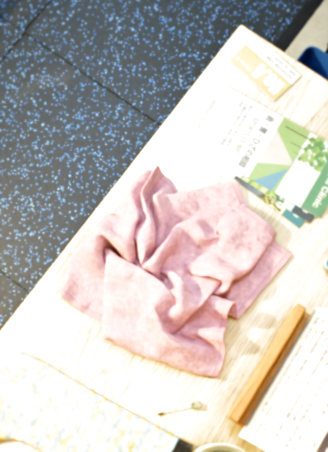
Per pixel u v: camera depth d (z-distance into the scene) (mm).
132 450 863
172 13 1796
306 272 926
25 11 1793
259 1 1806
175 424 878
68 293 906
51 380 882
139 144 1709
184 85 1748
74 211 1667
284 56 1001
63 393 878
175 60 1764
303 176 954
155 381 890
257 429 815
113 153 1703
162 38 1778
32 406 874
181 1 1804
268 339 904
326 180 953
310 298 918
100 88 1744
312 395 751
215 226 931
